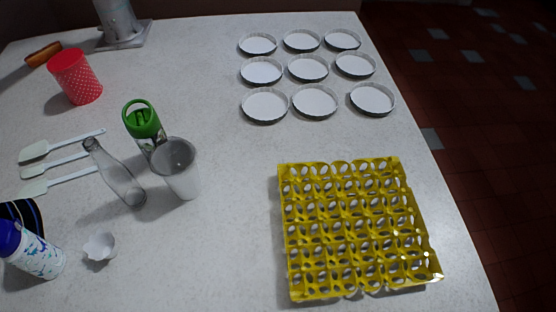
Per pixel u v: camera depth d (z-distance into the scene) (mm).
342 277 534
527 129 1991
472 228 1512
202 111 797
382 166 691
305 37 1028
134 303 495
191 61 939
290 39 1018
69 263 532
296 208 588
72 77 731
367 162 654
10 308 459
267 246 569
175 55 960
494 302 495
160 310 490
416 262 550
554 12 3623
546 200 1611
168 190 642
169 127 759
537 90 2296
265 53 942
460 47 2640
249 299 508
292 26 1084
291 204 586
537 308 1215
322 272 539
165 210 612
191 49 982
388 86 876
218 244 569
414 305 500
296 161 697
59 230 573
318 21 1112
